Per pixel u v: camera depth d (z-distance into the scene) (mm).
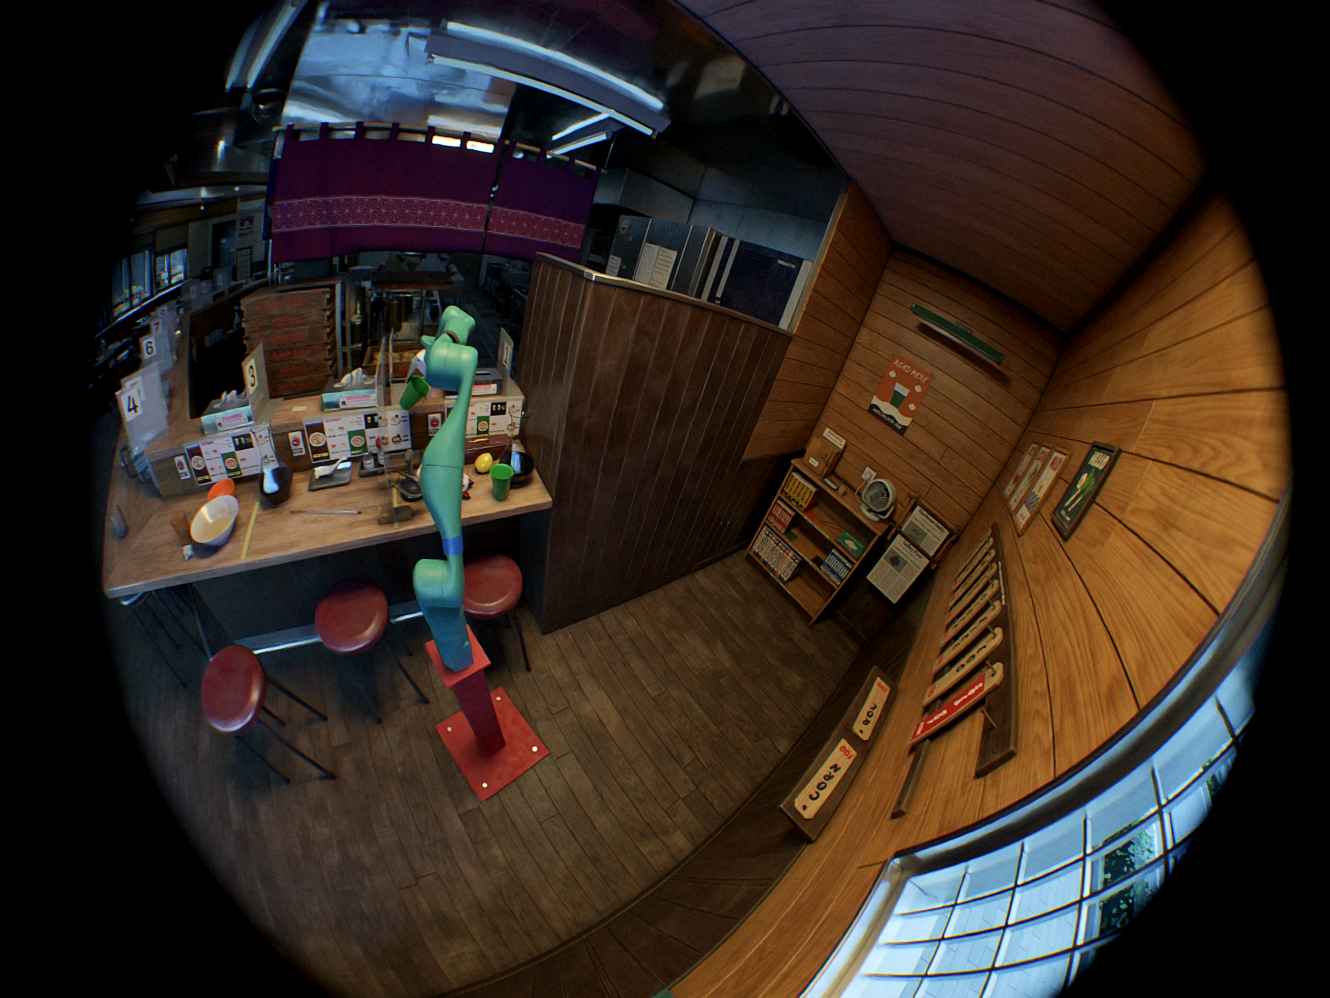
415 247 1249
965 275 1464
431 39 431
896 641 1475
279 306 859
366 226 984
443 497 554
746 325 1362
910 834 293
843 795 603
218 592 486
